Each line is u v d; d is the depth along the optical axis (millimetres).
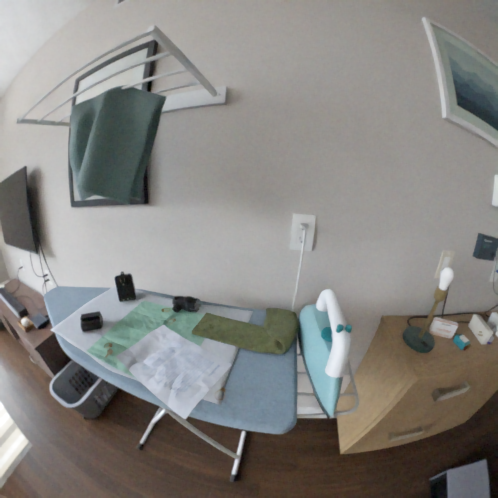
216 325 467
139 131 413
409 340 464
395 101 404
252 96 488
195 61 465
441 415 404
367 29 320
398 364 453
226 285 707
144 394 273
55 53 448
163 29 418
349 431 588
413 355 421
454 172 422
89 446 521
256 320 506
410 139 434
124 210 687
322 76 429
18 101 584
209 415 255
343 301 648
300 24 365
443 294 395
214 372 341
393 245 553
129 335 406
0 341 830
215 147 559
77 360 303
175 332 440
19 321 709
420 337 463
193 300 507
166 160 597
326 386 284
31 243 798
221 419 251
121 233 724
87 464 414
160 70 487
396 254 560
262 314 532
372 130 457
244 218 617
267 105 491
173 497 410
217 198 611
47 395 683
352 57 381
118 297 514
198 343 413
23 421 405
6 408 385
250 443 754
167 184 623
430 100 363
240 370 352
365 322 660
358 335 683
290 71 441
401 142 446
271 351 392
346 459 600
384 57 352
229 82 481
